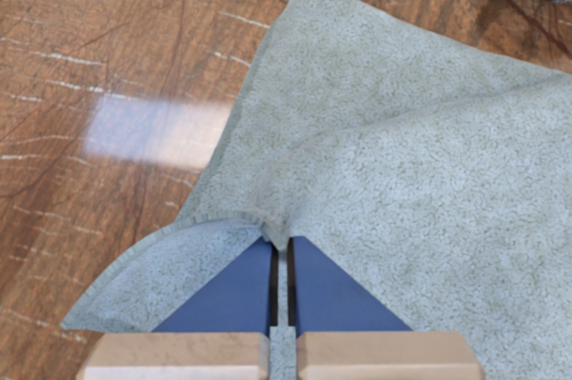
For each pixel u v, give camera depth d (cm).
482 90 19.6
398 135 17.3
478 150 18.0
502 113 18.2
